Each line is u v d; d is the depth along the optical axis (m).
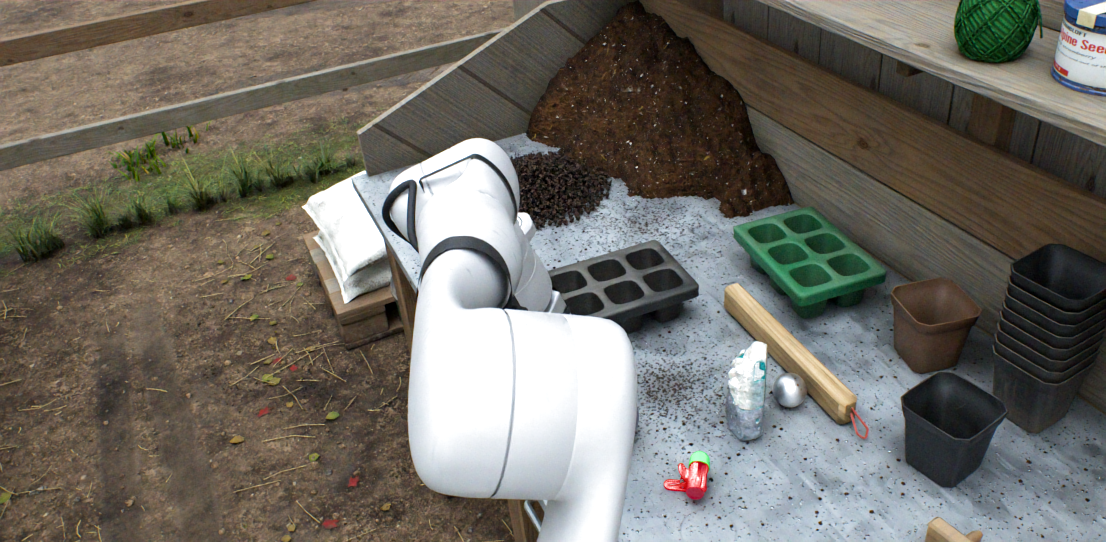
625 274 1.296
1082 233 1.028
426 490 2.212
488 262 0.546
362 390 2.547
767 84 1.511
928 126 1.200
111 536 2.171
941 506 0.981
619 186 1.642
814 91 1.400
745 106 1.589
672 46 1.700
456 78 1.742
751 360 1.046
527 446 0.401
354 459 2.321
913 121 1.222
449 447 0.394
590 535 0.418
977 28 0.910
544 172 1.609
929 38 1.002
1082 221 1.023
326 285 2.746
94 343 2.840
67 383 2.681
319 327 2.815
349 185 2.787
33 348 2.844
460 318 0.422
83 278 3.173
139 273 3.171
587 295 1.272
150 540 2.149
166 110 3.416
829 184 1.437
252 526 2.161
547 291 0.845
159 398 2.590
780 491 1.017
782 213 1.399
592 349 0.421
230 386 2.609
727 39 1.581
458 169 0.694
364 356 2.674
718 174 1.567
